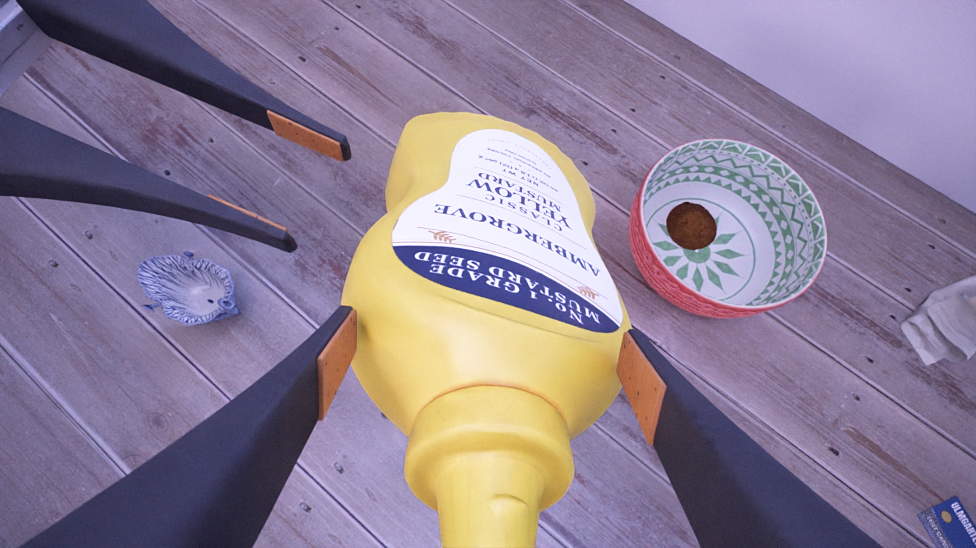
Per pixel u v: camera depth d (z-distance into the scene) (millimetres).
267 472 79
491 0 765
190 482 64
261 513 78
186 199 166
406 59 718
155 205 170
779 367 587
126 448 524
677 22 746
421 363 122
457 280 133
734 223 623
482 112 692
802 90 700
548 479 116
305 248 610
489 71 717
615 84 720
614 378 137
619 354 132
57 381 544
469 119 224
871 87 639
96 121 658
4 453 517
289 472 90
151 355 558
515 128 228
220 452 70
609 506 526
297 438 92
